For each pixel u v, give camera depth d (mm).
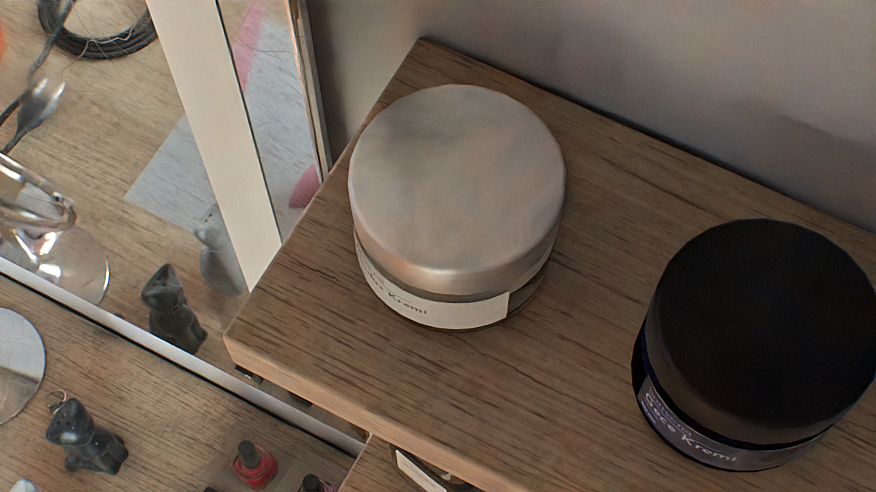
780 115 382
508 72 437
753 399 330
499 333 391
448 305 367
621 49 393
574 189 412
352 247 403
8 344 1102
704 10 358
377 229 351
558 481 371
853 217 409
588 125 422
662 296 342
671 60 385
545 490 370
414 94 369
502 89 428
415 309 376
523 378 385
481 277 350
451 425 378
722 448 351
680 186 412
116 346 1114
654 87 402
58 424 975
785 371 333
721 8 354
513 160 360
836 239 404
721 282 344
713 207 409
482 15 415
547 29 404
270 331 391
